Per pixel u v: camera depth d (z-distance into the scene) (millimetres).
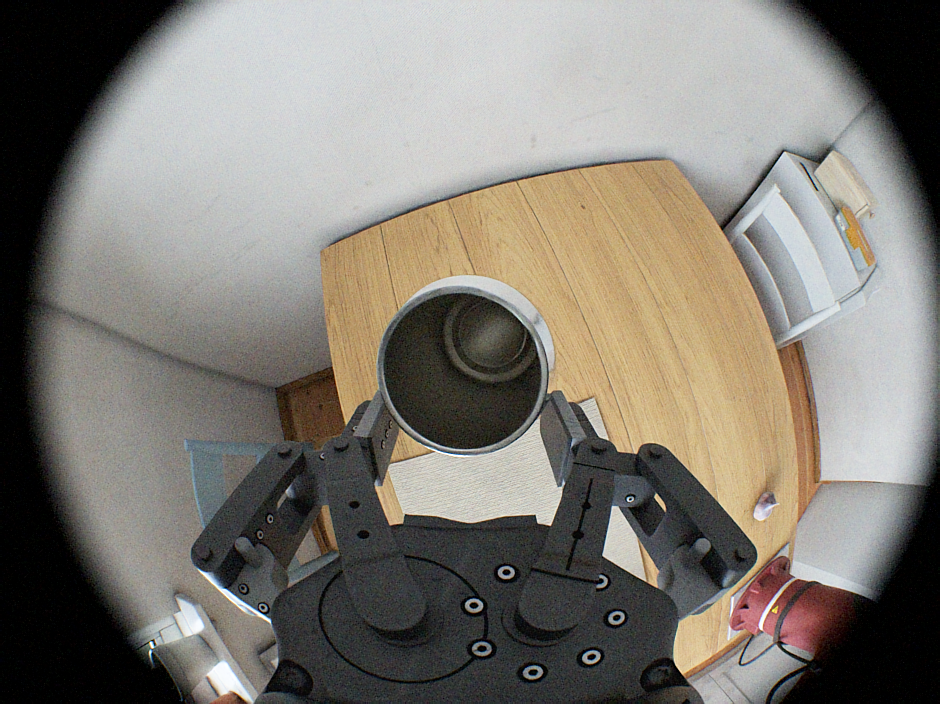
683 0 123
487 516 399
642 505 84
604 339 456
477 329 211
